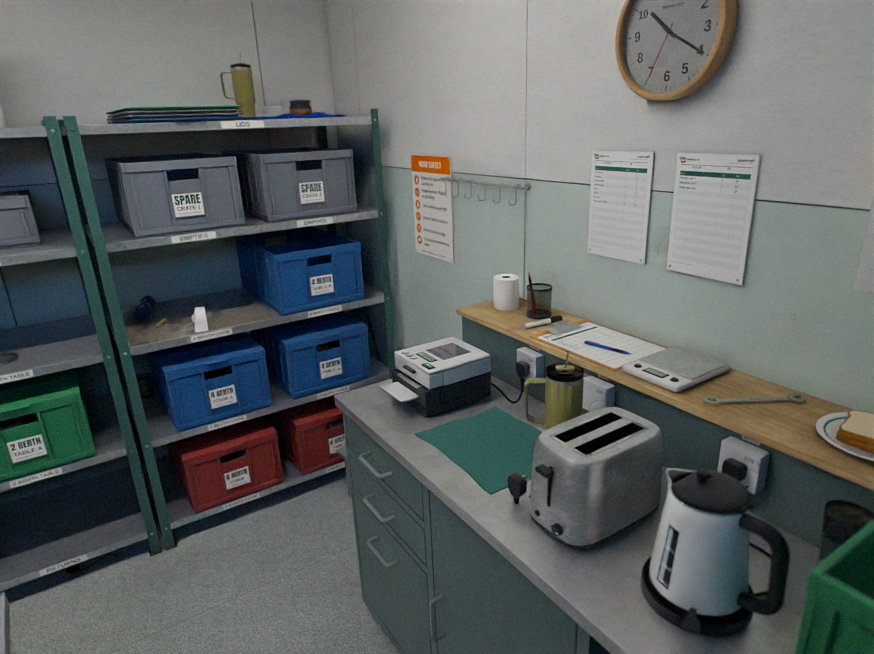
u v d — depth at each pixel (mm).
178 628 2117
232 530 2622
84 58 2413
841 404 1259
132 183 2083
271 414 3085
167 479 2808
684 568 940
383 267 2735
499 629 1290
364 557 1971
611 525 1143
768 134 1266
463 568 1373
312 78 2937
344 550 2473
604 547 1142
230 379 2477
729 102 1321
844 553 730
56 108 2405
